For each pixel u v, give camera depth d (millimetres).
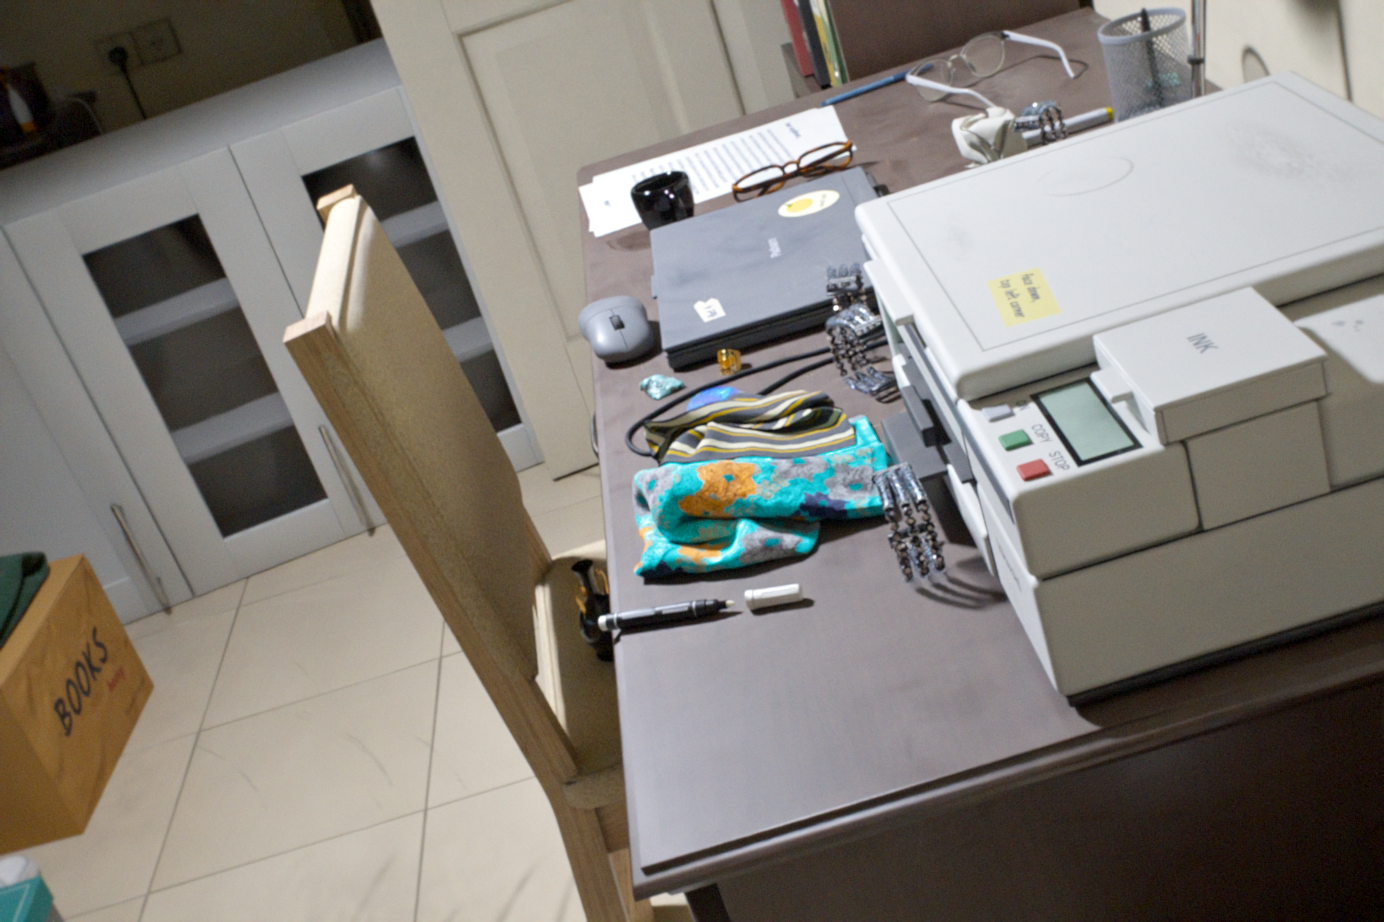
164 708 2847
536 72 2897
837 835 889
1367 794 937
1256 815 935
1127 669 893
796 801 905
